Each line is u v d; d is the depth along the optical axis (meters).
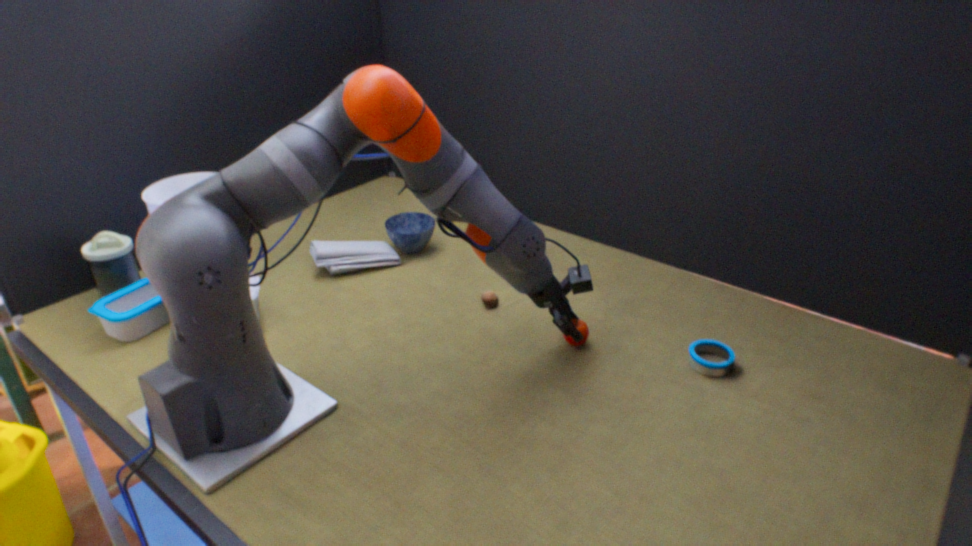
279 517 1.095
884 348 1.505
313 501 1.124
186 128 1.820
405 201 2.269
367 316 1.632
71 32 1.531
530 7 1.820
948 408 1.325
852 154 1.443
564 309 1.452
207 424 1.195
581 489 1.145
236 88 1.900
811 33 1.403
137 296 1.640
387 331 1.574
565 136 1.911
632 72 1.700
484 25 1.943
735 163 1.619
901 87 1.337
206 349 1.128
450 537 1.059
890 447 1.230
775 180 1.572
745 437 1.255
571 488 1.147
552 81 1.867
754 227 1.651
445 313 1.642
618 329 1.577
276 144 1.119
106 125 1.655
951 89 1.285
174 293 1.049
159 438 1.236
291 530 1.072
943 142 1.327
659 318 1.618
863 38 1.346
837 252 1.544
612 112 1.782
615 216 1.907
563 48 1.803
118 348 1.518
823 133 1.464
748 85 1.527
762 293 1.706
